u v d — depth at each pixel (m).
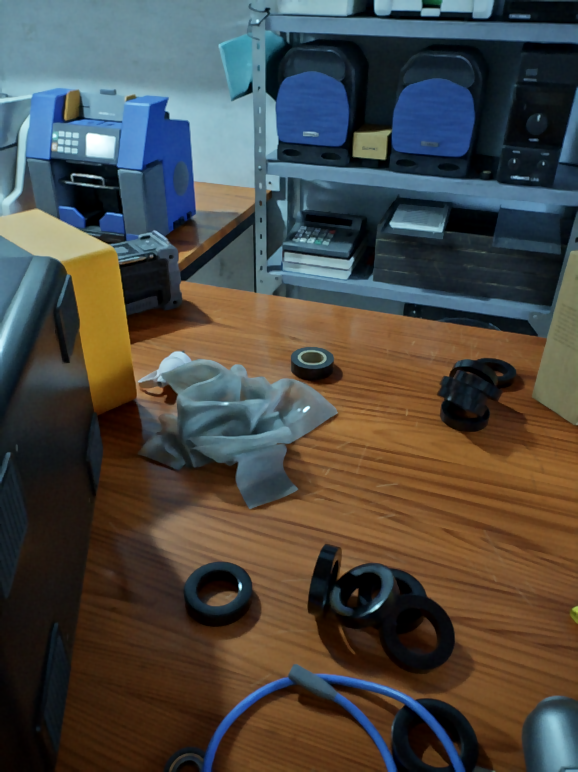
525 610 0.580
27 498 0.421
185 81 2.070
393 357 0.956
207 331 1.016
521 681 0.522
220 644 0.546
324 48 1.639
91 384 0.781
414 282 1.879
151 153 1.597
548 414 0.838
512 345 0.992
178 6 1.961
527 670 0.531
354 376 0.909
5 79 2.273
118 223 1.667
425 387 0.888
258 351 0.965
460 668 0.531
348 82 1.654
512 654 0.543
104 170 1.718
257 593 0.590
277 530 0.657
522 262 1.751
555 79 1.489
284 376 0.907
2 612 0.349
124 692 0.509
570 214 1.914
